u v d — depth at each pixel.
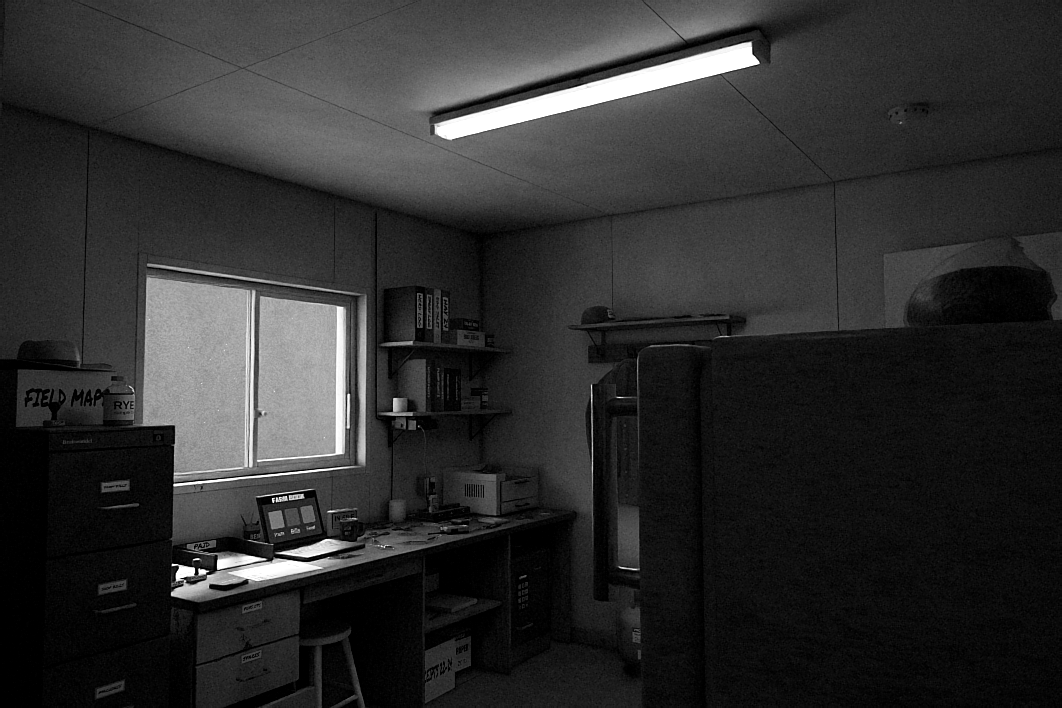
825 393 0.536
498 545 4.032
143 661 2.420
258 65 2.431
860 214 3.718
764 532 0.555
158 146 3.205
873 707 0.510
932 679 0.492
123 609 2.375
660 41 2.281
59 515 2.234
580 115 2.877
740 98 2.721
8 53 2.338
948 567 0.490
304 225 3.816
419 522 4.110
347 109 2.806
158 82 2.558
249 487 3.504
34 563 2.230
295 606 2.854
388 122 2.940
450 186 3.836
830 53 2.366
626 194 4.004
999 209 3.399
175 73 2.488
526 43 2.289
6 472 2.353
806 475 0.540
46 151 2.846
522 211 4.360
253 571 2.958
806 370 0.543
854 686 0.517
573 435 4.547
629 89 2.476
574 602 4.493
